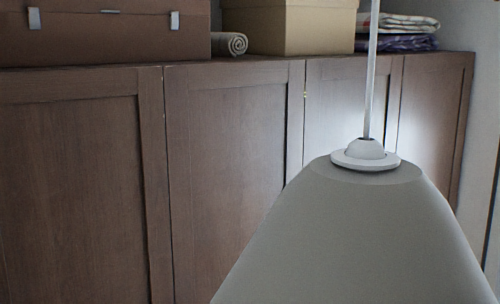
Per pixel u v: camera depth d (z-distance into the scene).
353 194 0.364
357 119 1.691
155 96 1.210
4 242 1.082
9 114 1.029
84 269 1.211
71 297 1.208
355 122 1.688
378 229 0.349
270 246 0.393
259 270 0.393
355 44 1.910
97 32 1.195
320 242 0.359
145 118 1.207
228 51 1.506
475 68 2.060
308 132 1.553
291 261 0.369
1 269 1.084
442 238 0.363
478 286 0.375
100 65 1.185
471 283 0.368
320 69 1.521
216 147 1.364
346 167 0.406
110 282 1.263
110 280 1.262
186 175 1.317
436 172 2.069
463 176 2.188
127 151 1.207
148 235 1.289
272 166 1.506
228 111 1.360
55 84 1.063
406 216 0.356
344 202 0.364
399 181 0.373
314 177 0.393
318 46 1.651
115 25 1.218
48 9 1.116
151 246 1.303
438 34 2.187
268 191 1.520
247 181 1.460
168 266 1.350
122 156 1.202
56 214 1.137
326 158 0.436
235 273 0.434
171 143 1.267
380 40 1.838
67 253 1.175
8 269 1.101
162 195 1.287
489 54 1.998
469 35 2.060
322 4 1.613
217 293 0.466
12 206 1.075
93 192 1.179
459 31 2.097
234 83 1.341
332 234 0.356
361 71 1.636
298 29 1.575
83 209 1.174
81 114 1.119
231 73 1.328
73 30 1.160
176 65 1.225
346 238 0.351
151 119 1.218
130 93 1.169
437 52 1.923
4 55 1.082
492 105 2.020
